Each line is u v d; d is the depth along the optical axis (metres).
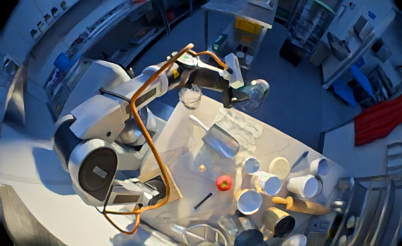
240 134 0.521
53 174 0.238
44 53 0.525
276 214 0.348
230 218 0.375
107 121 0.113
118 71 0.337
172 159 0.495
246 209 0.386
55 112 0.499
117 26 1.469
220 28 2.133
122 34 1.676
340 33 1.048
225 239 0.381
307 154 0.478
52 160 0.286
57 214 0.132
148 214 0.422
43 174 0.183
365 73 1.721
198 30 2.113
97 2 0.821
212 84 0.302
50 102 0.672
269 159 0.487
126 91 0.146
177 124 0.540
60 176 0.270
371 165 0.427
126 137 0.731
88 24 0.957
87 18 0.872
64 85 0.716
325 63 1.633
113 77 0.327
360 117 0.690
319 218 0.373
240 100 0.340
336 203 0.350
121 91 0.144
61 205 0.173
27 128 0.205
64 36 0.704
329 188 0.419
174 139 0.520
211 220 0.418
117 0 1.093
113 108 0.117
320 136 1.423
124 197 0.188
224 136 0.503
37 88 0.563
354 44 0.742
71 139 0.083
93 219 0.245
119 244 0.224
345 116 1.521
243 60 1.572
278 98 1.613
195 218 0.421
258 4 0.978
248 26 1.695
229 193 0.451
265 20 0.874
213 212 0.429
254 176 0.452
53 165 0.272
